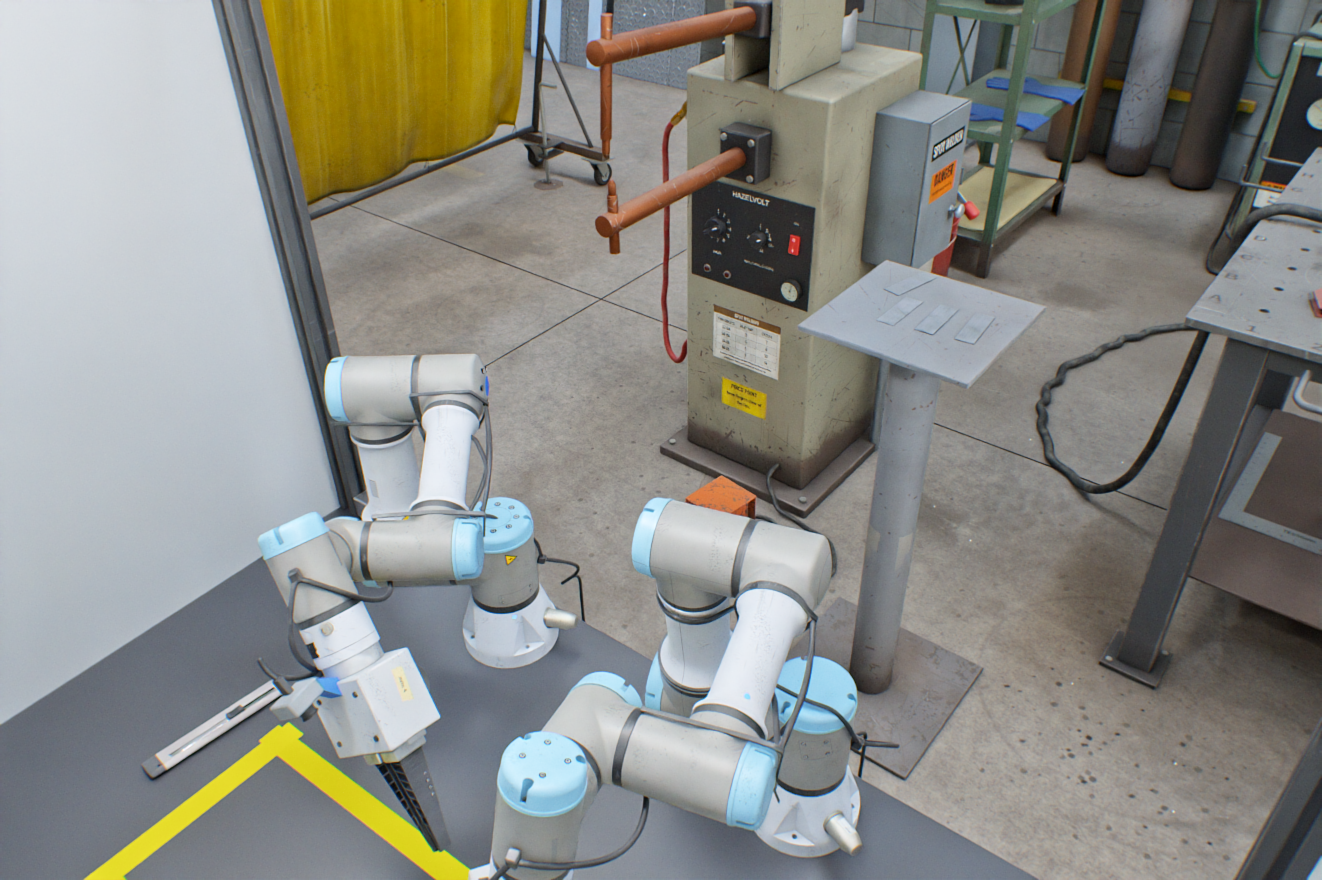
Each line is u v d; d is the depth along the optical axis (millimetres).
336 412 1174
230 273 1353
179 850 1163
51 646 1333
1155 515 2672
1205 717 2150
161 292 1285
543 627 1373
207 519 1458
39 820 1199
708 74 2301
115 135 1175
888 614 2064
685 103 2546
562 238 4116
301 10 3387
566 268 3900
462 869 1136
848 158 2280
